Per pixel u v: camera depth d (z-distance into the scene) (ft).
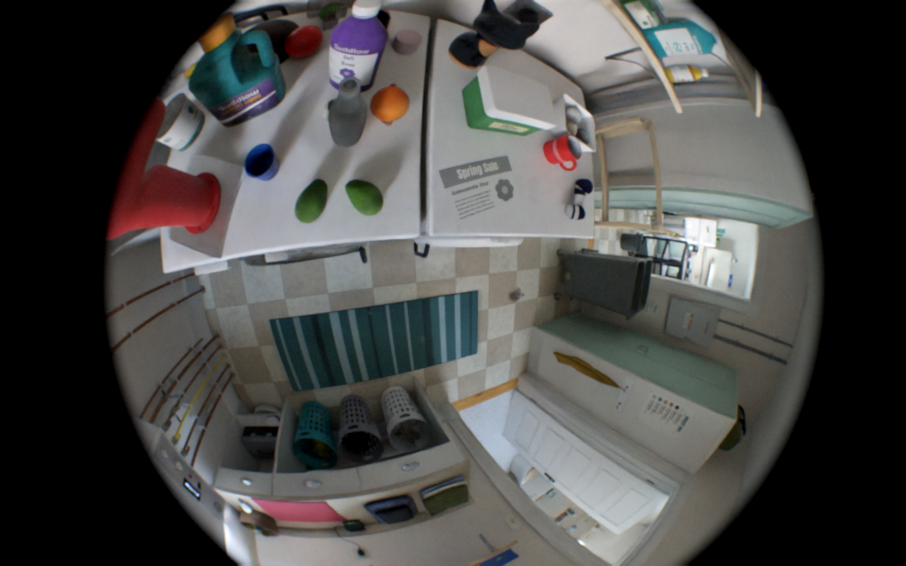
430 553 1.730
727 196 1.285
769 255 1.613
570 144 1.809
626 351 4.933
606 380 4.362
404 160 1.347
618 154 2.712
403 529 2.215
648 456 2.981
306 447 3.608
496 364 6.695
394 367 5.033
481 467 3.855
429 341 5.361
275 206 1.001
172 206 0.314
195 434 0.975
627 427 3.901
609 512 2.980
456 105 1.407
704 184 1.553
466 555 1.718
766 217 0.923
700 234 9.709
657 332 5.546
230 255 0.884
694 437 2.116
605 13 0.636
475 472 3.772
